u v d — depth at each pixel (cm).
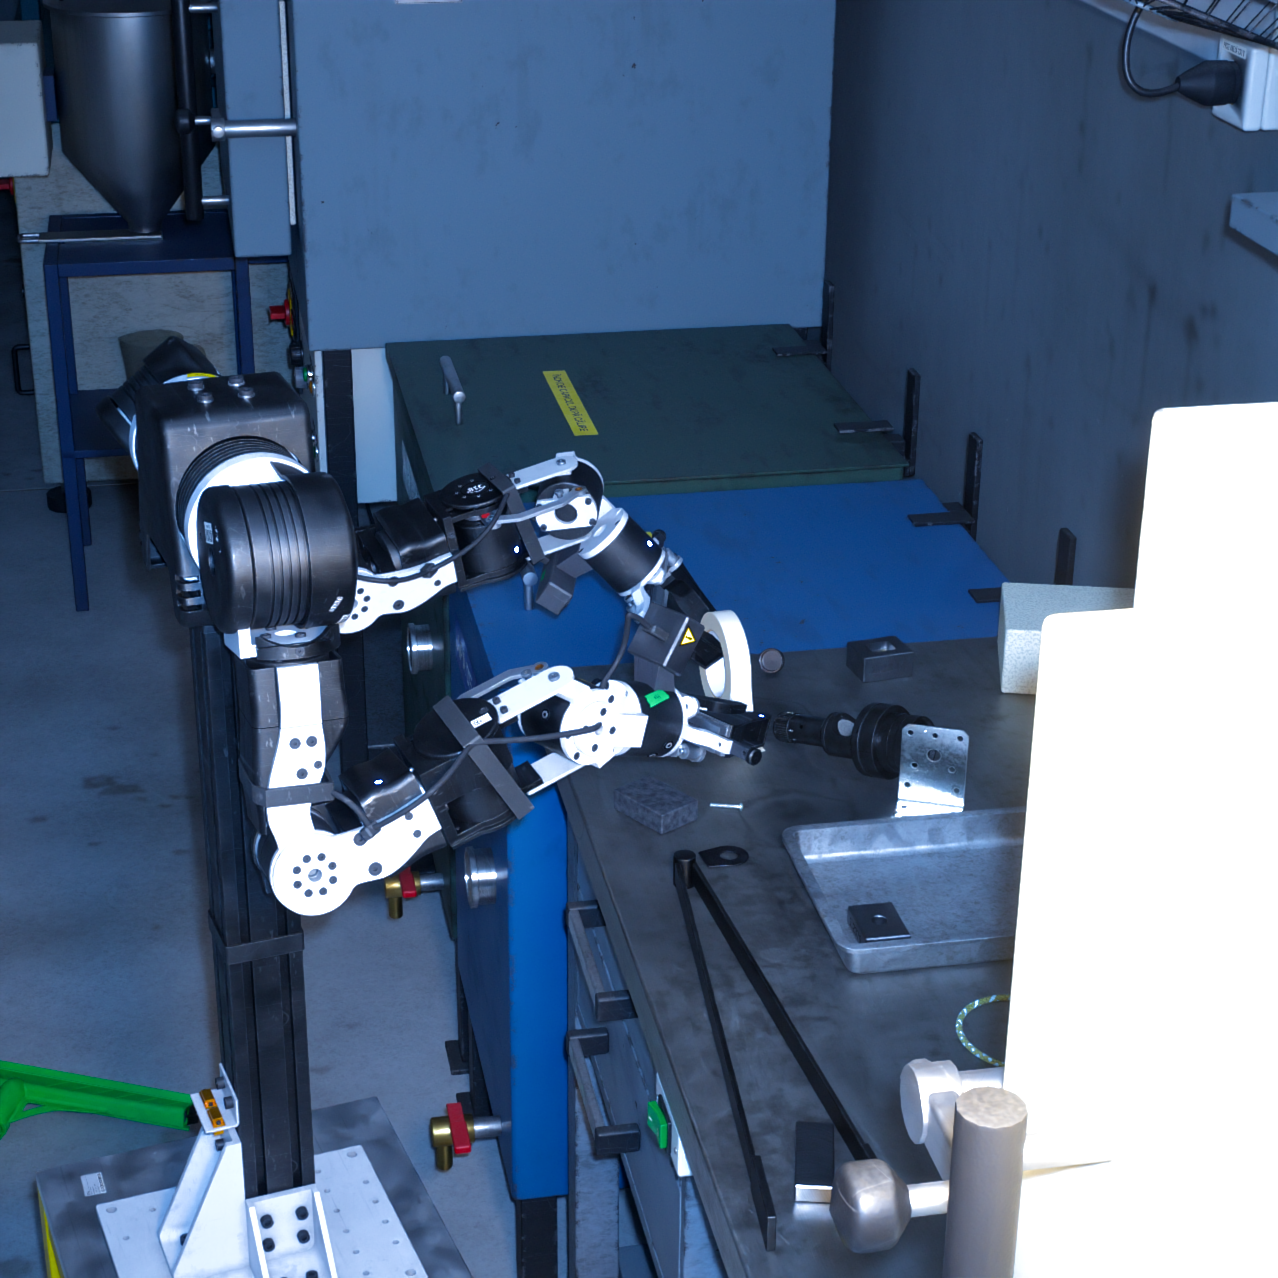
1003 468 293.9
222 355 484.8
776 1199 152.2
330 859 166.9
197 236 439.8
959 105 300.7
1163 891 74.9
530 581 245.5
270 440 173.4
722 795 201.9
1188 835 72.7
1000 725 214.4
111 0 413.2
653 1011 171.9
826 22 331.0
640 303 342.4
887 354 339.1
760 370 321.9
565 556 213.5
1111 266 255.3
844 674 224.0
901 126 325.2
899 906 184.7
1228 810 70.9
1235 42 209.5
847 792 202.5
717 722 180.2
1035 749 85.6
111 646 433.8
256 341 484.9
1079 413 267.5
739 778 204.7
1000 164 287.3
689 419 303.3
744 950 175.3
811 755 208.7
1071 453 270.8
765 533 268.1
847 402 310.0
